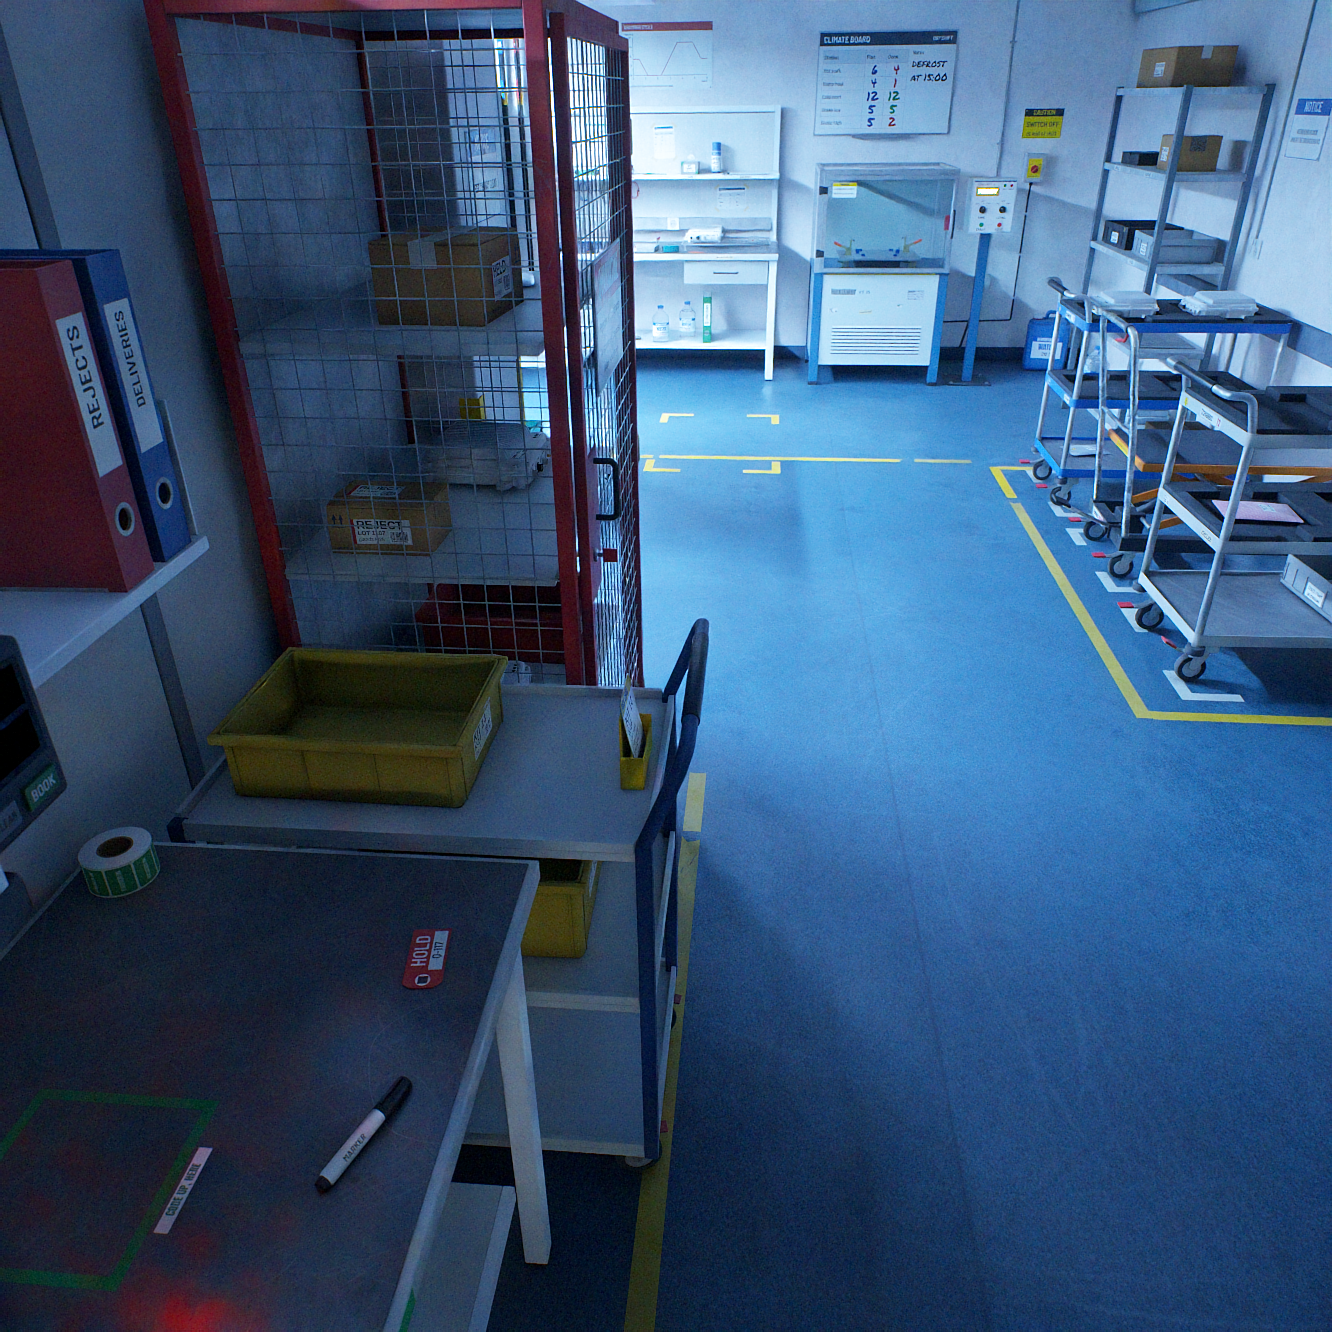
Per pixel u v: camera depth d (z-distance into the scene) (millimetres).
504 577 1925
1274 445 3087
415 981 1239
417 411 2703
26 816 860
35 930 1325
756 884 2660
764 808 2943
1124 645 3785
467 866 1426
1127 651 3744
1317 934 2481
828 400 6865
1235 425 3162
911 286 6879
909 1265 1791
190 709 1763
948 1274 1776
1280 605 3623
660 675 3626
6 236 1299
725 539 4732
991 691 3505
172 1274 934
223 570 1858
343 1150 1024
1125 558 4258
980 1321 1708
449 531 2110
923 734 3274
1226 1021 2252
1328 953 2426
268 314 1886
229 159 1613
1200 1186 1914
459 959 1272
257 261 1838
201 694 1797
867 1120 2045
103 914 1350
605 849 1515
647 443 6057
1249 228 5092
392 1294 916
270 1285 924
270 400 1904
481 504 2263
